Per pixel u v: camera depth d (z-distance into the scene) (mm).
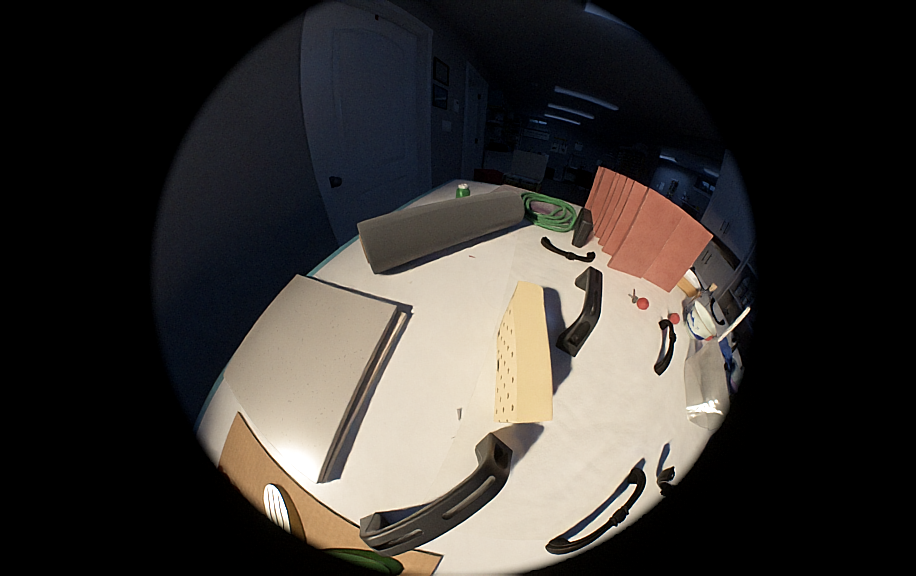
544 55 849
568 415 112
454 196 501
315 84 333
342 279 234
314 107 366
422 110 992
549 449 91
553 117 3741
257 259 415
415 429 111
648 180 1880
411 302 211
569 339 166
